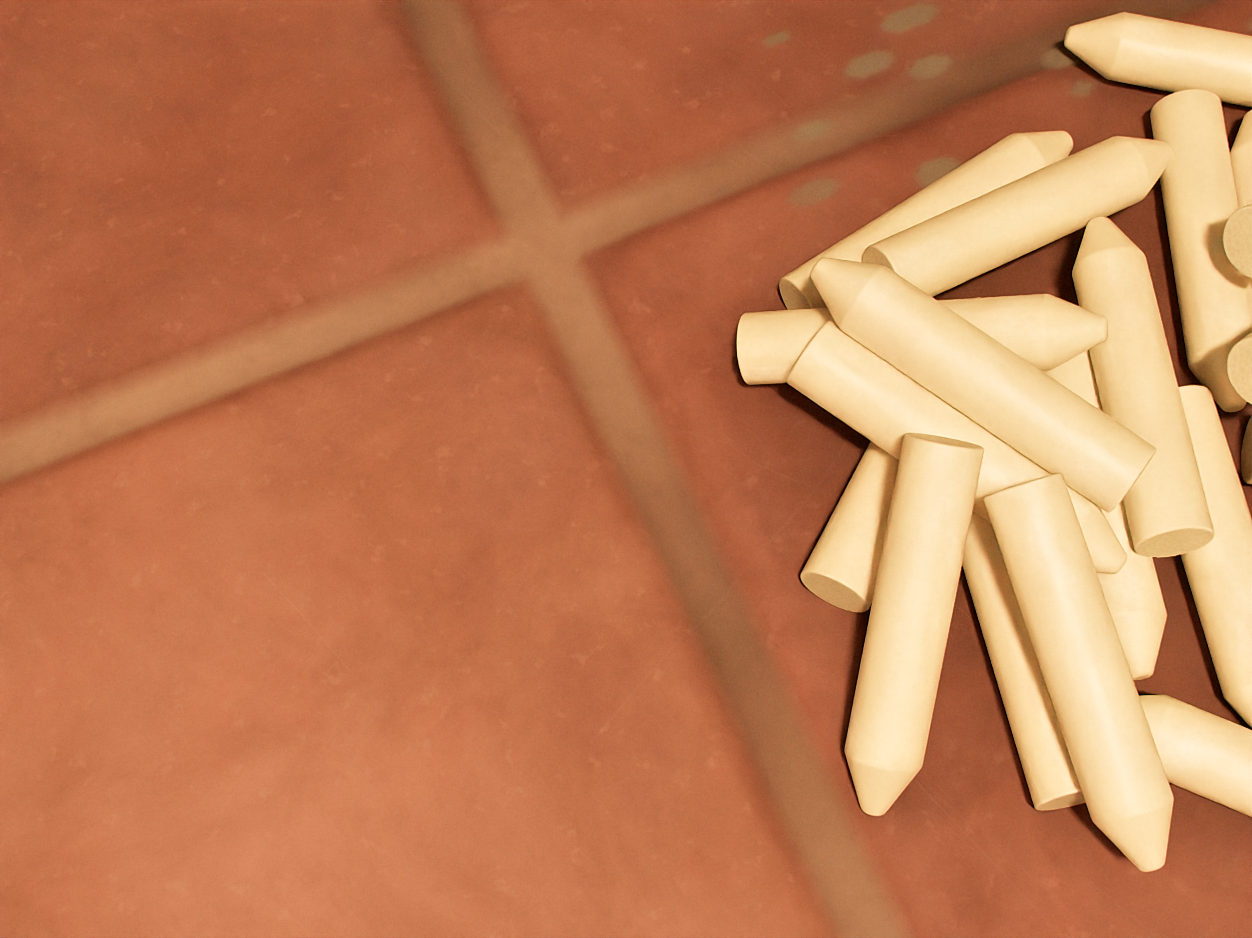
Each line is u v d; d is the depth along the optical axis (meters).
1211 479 0.420
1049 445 0.396
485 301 0.466
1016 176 0.454
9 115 0.490
